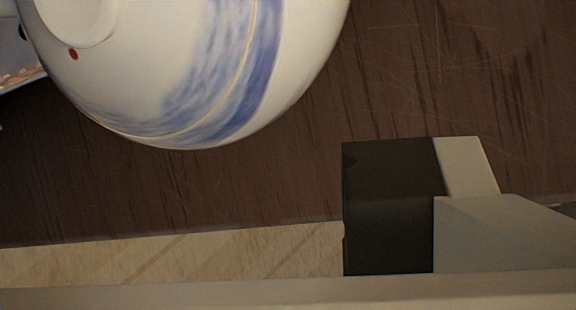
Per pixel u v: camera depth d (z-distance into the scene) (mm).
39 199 359
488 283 68
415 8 277
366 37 286
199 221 330
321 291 68
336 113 297
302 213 311
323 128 300
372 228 104
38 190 359
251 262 854
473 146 113
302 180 308
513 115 273
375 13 283
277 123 307
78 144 344
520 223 95
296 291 68
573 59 261
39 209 361
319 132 301
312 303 66
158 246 758
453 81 278
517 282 68
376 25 283
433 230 104
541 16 262
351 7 285
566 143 268
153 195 336
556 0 259
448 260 102
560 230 93
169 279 766
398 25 280
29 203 362
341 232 978
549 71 265
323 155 302
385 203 103
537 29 263
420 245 105
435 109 282
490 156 279
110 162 340
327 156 302
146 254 747
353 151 114
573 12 258
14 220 368
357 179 108
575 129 266
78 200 351
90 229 352
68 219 356
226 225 326
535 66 266
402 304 65
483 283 68
